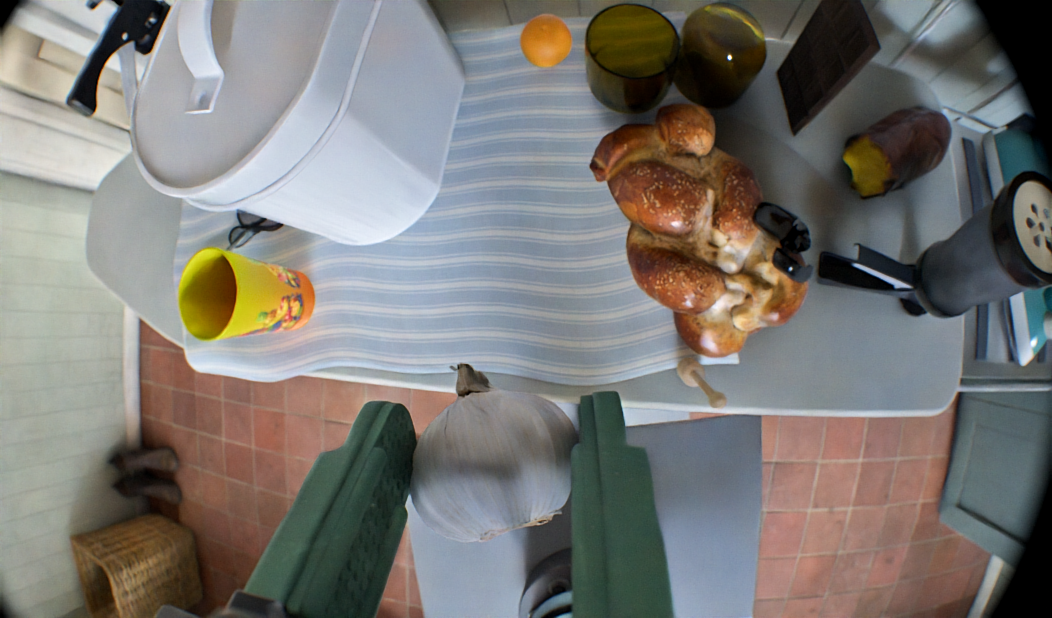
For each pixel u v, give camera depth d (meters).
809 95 0.310
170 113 0.239
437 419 0.129
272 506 1.496
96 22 0.424
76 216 1.289
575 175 0.409
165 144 0.240
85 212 1.331
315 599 0.073
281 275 0.411
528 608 0.488
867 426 1.093
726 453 0.488
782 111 0.368
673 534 0.499
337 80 0.237
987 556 0.918
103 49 0.280
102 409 1.465
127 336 1.599
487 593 0.545
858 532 1.082
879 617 1.035
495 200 0.425
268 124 0.221
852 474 1.098
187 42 0.208
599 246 0.405
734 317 0.347
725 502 0.486
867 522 1.076
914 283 0.278
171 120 0.239
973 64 0.345
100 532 1.303
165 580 1.386
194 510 1.589
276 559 0.080
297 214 0.321
